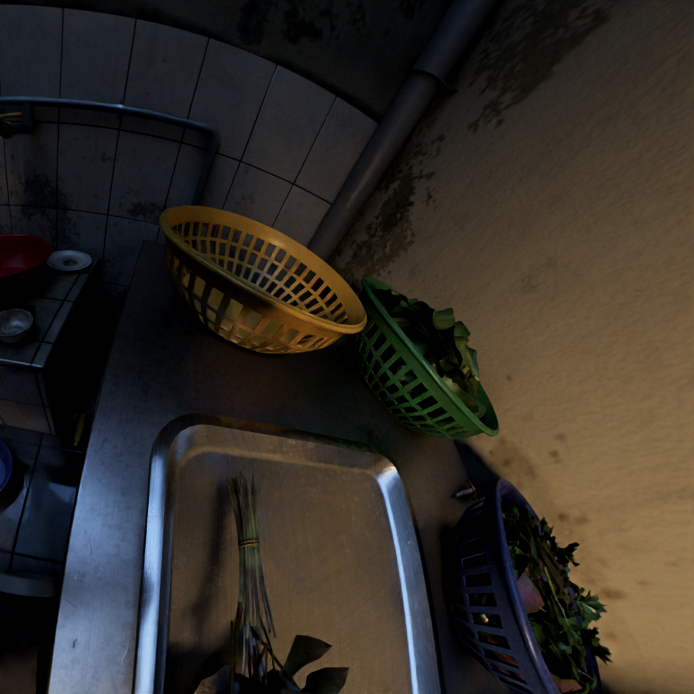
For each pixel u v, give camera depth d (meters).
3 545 0.722
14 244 0.761
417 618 0.133
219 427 0.178
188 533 0.154
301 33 0.274
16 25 0.281
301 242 0.791
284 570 0.151
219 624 0.127
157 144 0.577
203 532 0.156
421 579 0.145
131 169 0.650
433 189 0.319
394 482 0.199
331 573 0.155
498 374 0.243
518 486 0.198
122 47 0.346
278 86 0.389
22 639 0.451
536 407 0.186
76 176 0.668
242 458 0.191
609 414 0.107
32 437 0.937
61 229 0.838
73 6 0.262
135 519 0.153
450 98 0.225
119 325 0.238
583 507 0.121
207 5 0.259
